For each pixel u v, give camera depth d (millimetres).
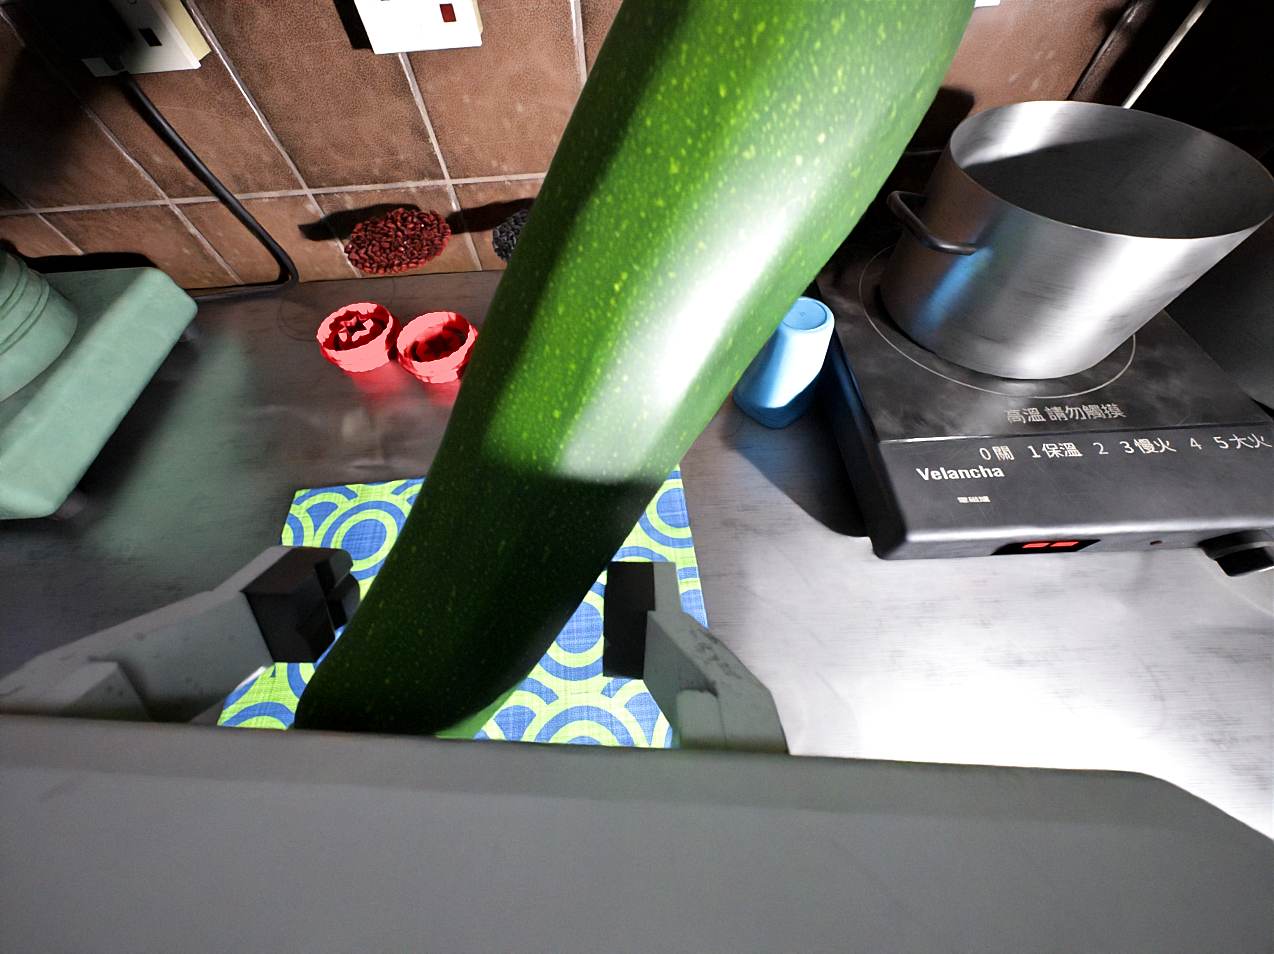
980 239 298
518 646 78
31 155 445
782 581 339
